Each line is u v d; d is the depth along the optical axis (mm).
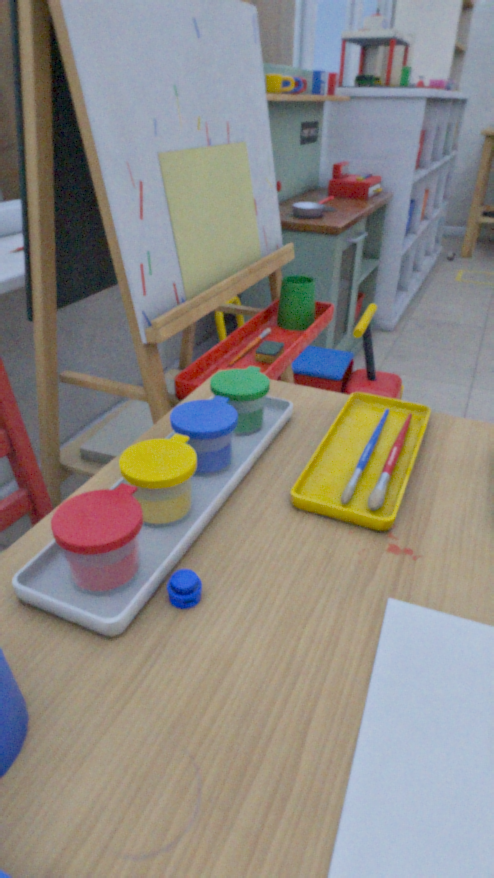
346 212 1766
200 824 274
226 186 942
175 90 792
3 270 989
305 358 1589
